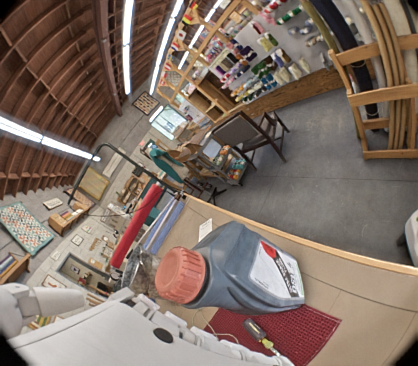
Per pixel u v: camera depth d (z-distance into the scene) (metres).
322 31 0.480
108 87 4.363
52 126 2.602
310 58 1.462
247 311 0.161
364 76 0.537
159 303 0.644
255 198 1.919
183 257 0.136
